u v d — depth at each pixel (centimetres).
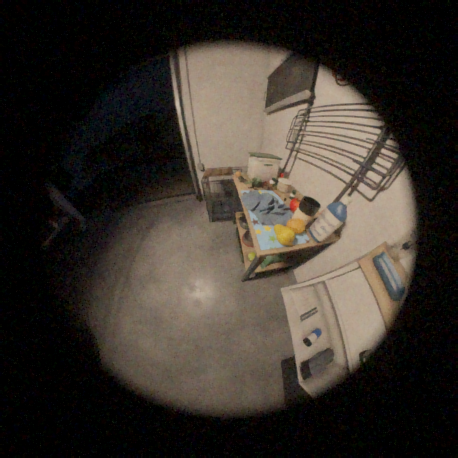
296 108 33.2
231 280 82.1
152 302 64.3
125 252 97.6
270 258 65.1
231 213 137.9
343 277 15.4
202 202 163.7
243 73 33.9
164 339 44.8
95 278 65.0
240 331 53.6
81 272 63.0
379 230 13.8
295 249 30.7
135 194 226.7
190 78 34.5
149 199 190.1
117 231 124.8
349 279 13.6
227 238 113.1
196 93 49.2
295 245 31.3
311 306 38.7
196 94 50.1
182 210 151.3
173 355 37.2
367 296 7.9
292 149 47.1
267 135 81.9
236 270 88.3
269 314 60.6
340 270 16.8
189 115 68.0
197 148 100.9
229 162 122.7
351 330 8.1
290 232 26.9
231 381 26.2
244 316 61.4
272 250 30.6
